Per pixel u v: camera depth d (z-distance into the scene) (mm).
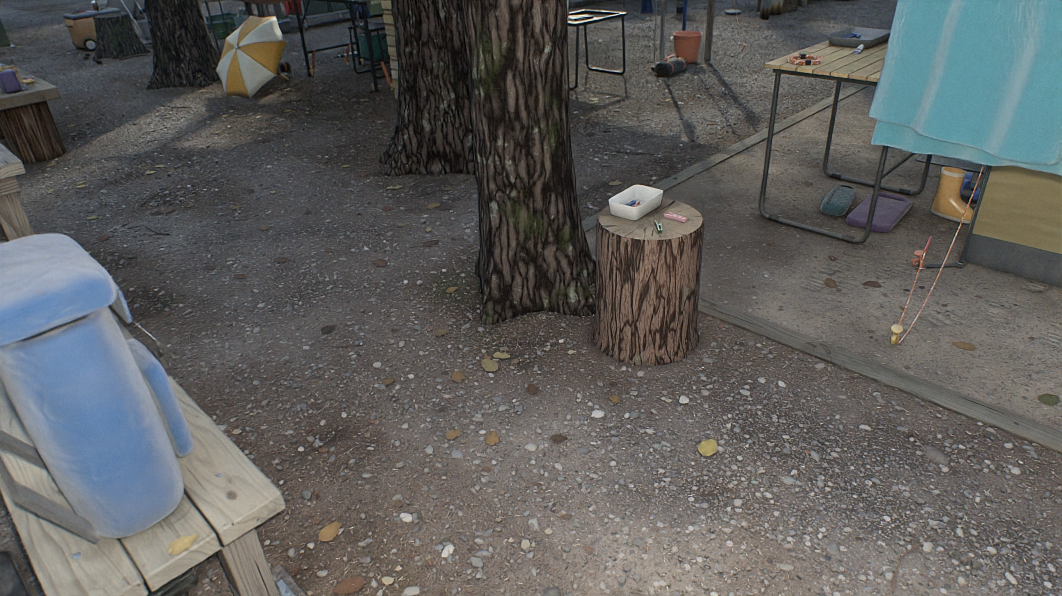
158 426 1094
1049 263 2476
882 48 2926
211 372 2276
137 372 1055
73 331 936
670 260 2016
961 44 1335
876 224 2929
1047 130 1287
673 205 2196
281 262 2975
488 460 1859
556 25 2085
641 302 2090
